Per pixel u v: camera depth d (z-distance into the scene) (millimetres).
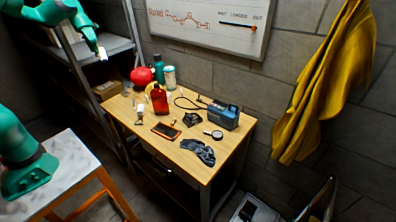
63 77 1935
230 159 1410
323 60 592
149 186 1612
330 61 601
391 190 732
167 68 1198
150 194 1553
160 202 1496
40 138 2144
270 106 921
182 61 1190
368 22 510
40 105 2437
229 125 919
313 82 633
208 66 1062
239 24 791
